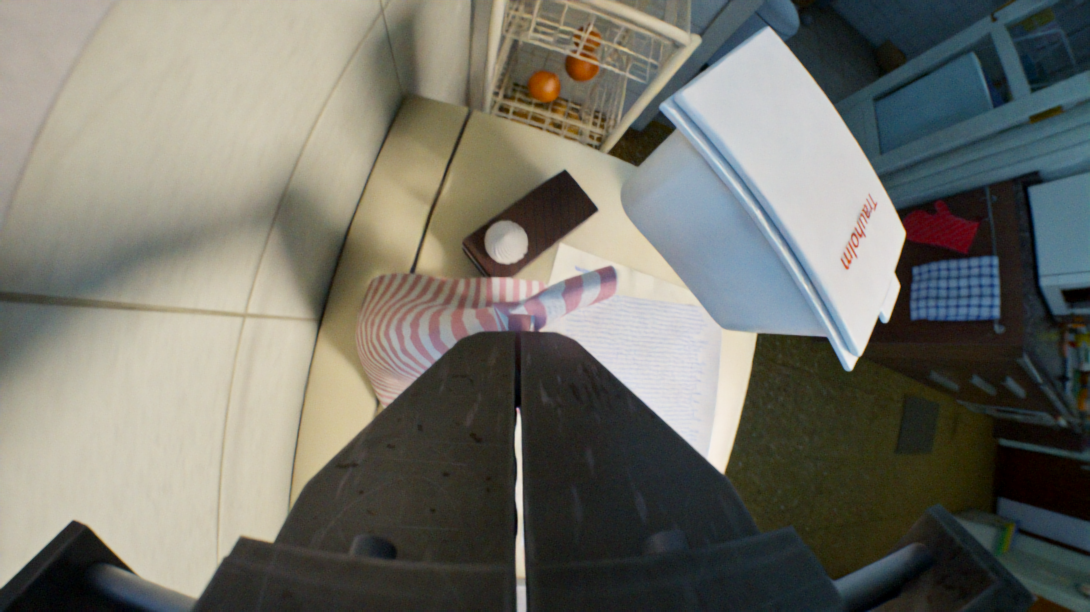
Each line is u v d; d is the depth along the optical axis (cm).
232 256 15.3
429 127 33.1
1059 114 41.3
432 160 33.1
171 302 11.3
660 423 6.4
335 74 18.9
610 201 37.0
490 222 29.9
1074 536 138.6
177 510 12.4
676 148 14.7
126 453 9.2
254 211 16.2
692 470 5.3
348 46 18.7
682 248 19.7
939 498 178.9
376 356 20.6
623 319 36.4
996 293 60.1
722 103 11.6
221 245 14.1
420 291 28.9
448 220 33.2
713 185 14.1
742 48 12.3
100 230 7.0
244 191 14.7
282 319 22.8
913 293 87.9
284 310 22.9
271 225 18.4
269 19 11.1
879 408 152.5
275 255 19.8
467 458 5.4
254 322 19.0
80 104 5.0
